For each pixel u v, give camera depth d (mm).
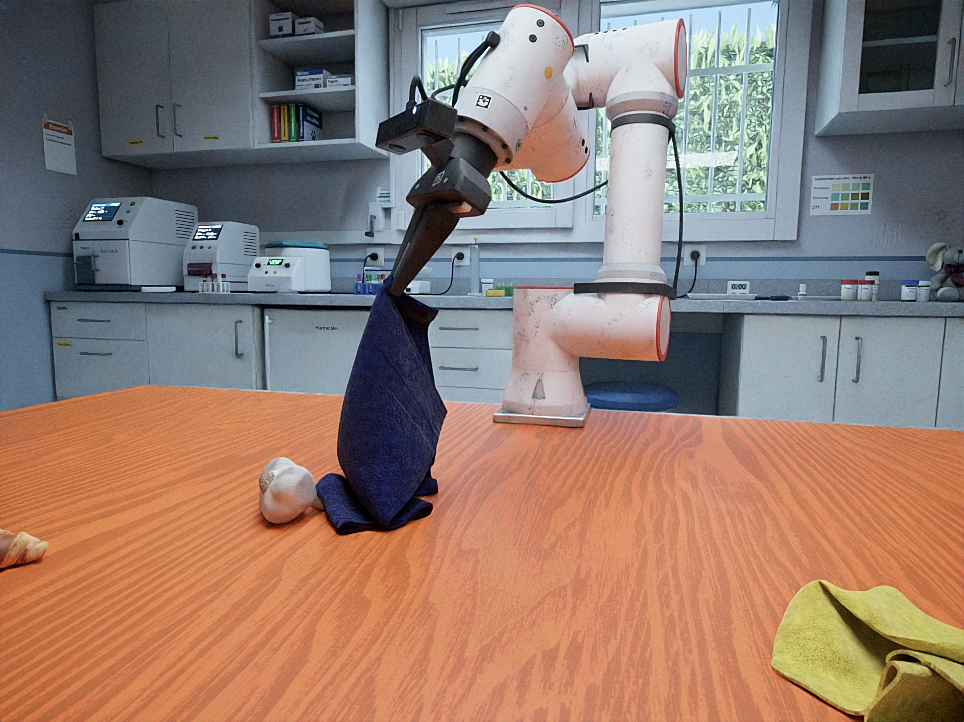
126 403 1184
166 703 331
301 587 461
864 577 488
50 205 2688
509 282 2754
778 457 843
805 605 390
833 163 2385
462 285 2814
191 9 2679
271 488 576
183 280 2912
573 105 696
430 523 591
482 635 400
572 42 643
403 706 331
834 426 1045
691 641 395
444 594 453
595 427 1017
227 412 1108
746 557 522
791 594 459
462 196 580
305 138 2716
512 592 457
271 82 2761
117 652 377
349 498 615
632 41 973
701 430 1004
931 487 718
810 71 2372
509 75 612
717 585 472
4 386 2529
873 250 2380
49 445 866
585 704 334
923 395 1834
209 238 2675
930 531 584
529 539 555
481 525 587
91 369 2658
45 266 2677
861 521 608
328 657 374
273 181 3033
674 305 1975
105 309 2603
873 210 2366
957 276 2102
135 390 1334
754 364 1949
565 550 532
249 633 399
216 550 525
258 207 3071
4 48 2475
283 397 1267
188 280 2682
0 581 466
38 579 470
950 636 371
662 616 426
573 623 415
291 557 513
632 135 981
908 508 647
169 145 2782
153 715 322
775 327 1921
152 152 2810
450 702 334
